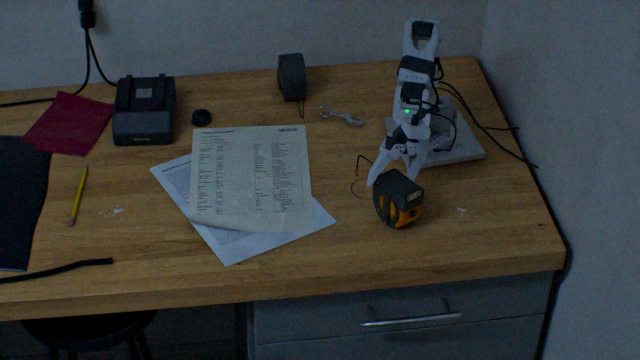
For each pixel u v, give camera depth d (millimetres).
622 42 1430
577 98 1630
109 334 1915
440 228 1721
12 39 1983
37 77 2047
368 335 1776
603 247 1569
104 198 1774
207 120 1939
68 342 1904
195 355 2615
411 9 2073
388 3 2057
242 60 2094
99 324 1919
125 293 1598
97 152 1876
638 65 1384
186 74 2096
